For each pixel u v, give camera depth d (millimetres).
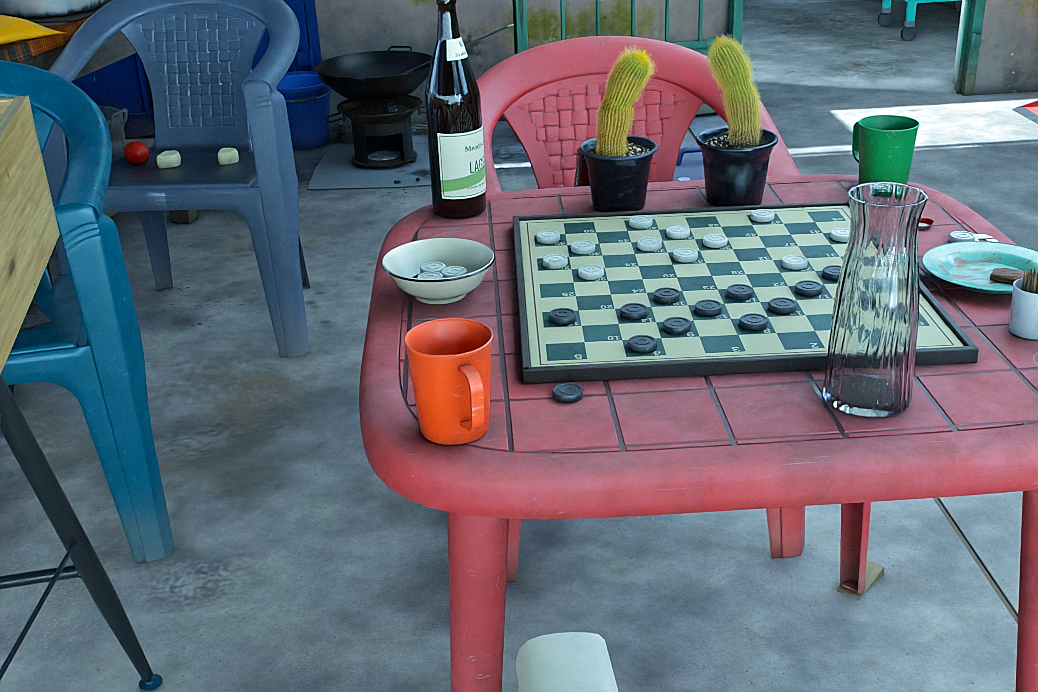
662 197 1681
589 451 1068
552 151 2183
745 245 1471
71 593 2080
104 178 2037
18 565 2160
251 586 2076
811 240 1478
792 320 1271
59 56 2843
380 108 4277
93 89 4598
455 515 1155
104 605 1723
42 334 2029
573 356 1213
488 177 1935
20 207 1348
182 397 2721
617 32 4620
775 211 1576
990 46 4729
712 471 1038
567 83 2181
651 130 2193
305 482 2374
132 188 2765
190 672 1884
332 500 2311
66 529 1627
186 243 3622
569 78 2181
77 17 3088
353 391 2715
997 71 4774
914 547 2106
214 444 2523
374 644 1926
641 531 2179
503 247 1530
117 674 1887
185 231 3718
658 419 1115
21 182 1368
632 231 1530
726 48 1567
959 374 1175
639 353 1214
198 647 1937
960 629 1907
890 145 1609
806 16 6375
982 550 2092
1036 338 1232
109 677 1881
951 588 2001
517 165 4206
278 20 2933
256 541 2198
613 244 1491
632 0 4380
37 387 2794
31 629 1996
